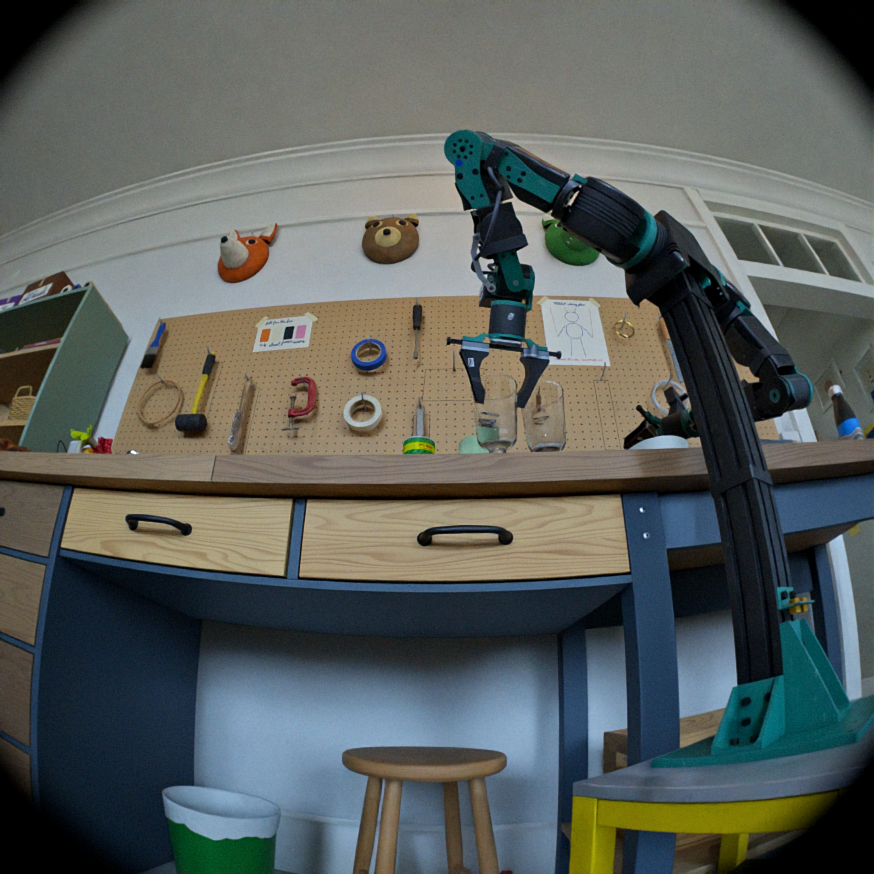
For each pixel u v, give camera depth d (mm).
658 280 638
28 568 650
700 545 653
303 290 1869
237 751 1043
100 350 1604
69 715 594
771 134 1887
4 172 1933
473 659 1170
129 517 661
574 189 636
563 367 1582
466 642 1194
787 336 2901
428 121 2133
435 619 856
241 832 623
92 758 612
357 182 2262
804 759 239
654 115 1973
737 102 1781
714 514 673
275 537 684
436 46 1764
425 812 957
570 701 995
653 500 684
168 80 1761
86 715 642
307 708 1114
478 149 629
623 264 666
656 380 1539
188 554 673
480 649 1182
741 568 458
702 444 557
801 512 656
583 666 1036
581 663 1041
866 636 1820
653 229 625
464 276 1852
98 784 596
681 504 687
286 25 1616
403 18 1632
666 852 410
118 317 1907
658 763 389
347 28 1665
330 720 1097
